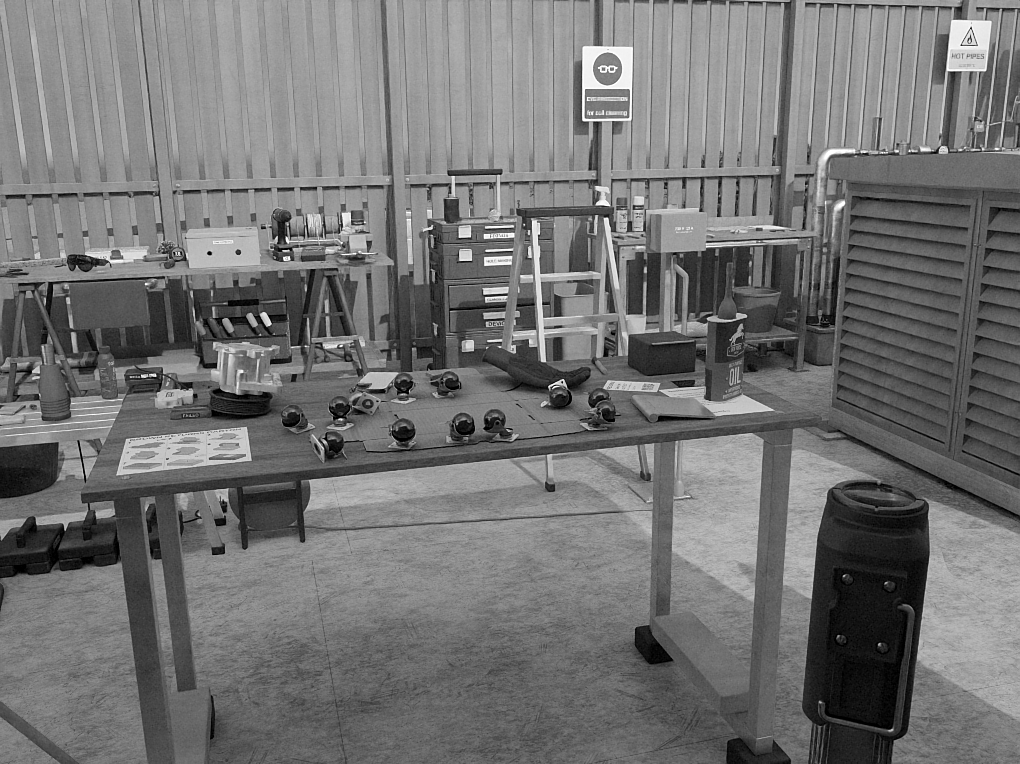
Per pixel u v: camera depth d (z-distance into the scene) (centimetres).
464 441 160.6
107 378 305.9
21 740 211.4
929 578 282.3
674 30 531.6
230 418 178.2
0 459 352.4
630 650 244.9
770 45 549.3
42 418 284.3
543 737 209.7
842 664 35.5
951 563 292.0
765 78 553.4
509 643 249.3
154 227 482.4
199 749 183.2
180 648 206.0
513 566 294.6
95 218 473.9
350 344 464.4
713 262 573.2
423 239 521.6
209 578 289.6
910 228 363.8
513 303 388.5
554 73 519.0
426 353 537.9
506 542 312.4
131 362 426.8
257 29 473.1
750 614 262.6
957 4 572.5
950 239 341.1
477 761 201.9
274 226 453.7
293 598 275.9
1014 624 255.0
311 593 278.8
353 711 220.4
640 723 214.2
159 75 458.0
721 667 208.9
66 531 307.3
